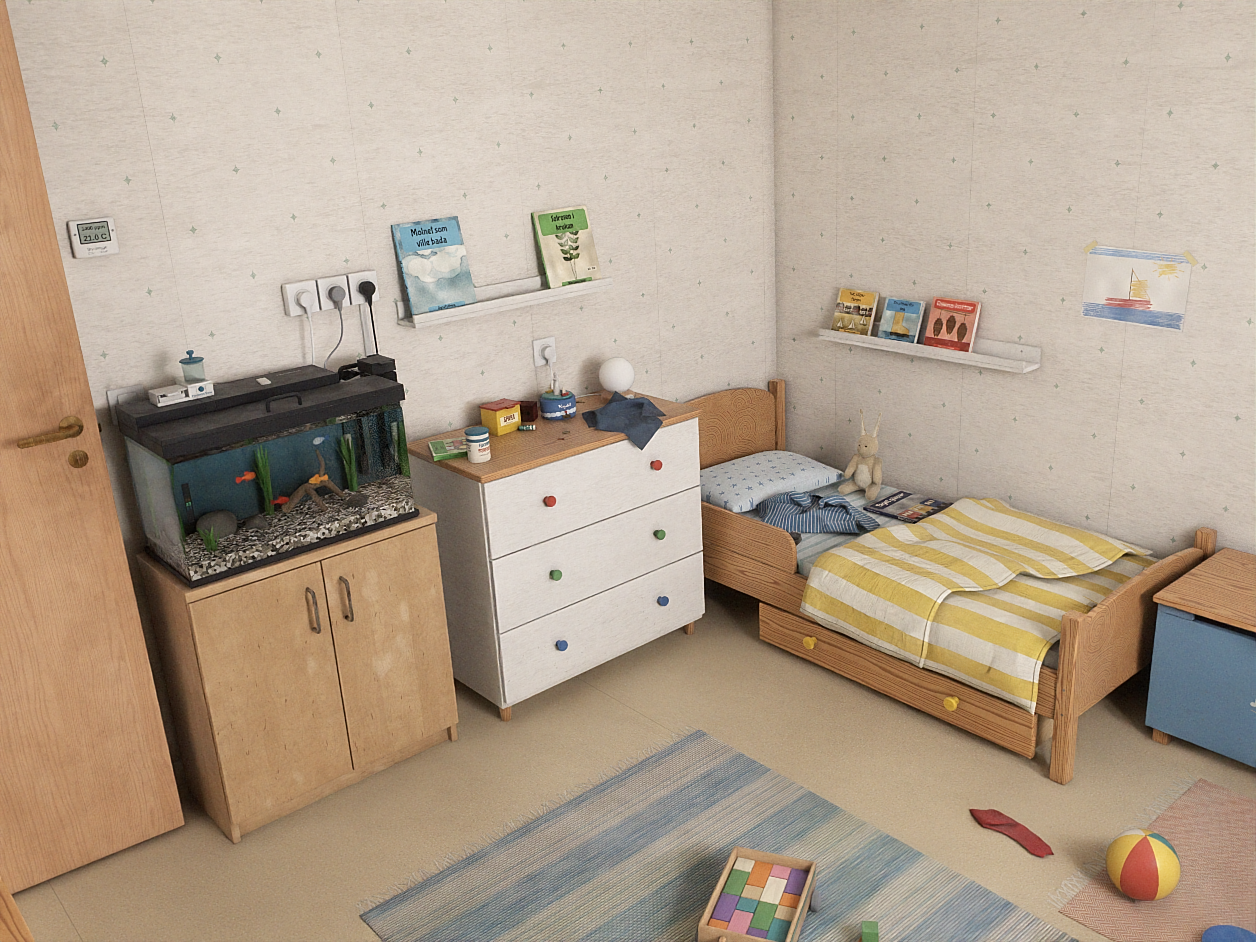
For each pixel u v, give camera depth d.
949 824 2.740
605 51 3.481
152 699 2.756
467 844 2.766
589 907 2.526
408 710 3.052
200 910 2.592
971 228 3.528
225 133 2.788
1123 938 2.353
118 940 2.513
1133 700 3.216
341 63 2.942
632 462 3.338
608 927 2.463
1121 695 3.245
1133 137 3.079
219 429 2.549
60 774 2.665
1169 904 2.438
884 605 3.107
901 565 3.196
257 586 2.683
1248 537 3.117
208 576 2.607
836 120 3.814
